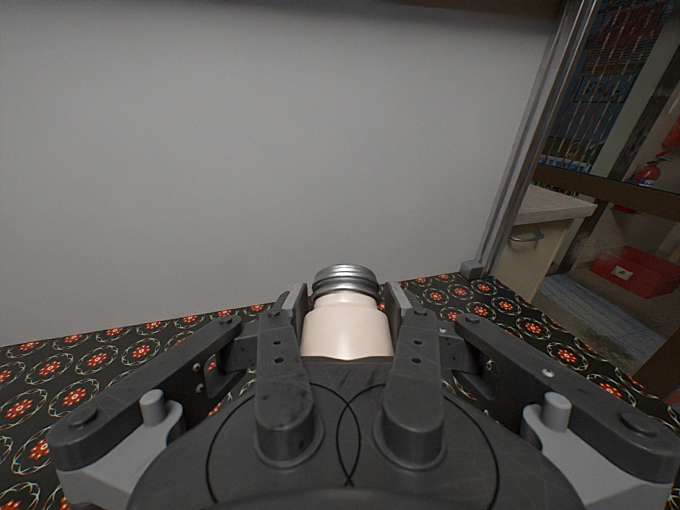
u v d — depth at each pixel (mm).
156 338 496
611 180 1034
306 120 421
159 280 491
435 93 454
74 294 462
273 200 472
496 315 560
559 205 833
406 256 625
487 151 539
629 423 54
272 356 73
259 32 353
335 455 51
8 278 422
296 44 370
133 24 318
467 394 408
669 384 942
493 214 615
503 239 627
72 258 432
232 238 488
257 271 537
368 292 133
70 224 407
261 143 421
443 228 612
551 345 492
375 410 61
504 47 446
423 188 543
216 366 105
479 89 471
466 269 669
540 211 788
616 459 53
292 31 361
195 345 88
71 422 57
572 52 446
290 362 70
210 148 406
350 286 129
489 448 52
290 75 386
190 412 81
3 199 370
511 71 470
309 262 560
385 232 574
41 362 449
